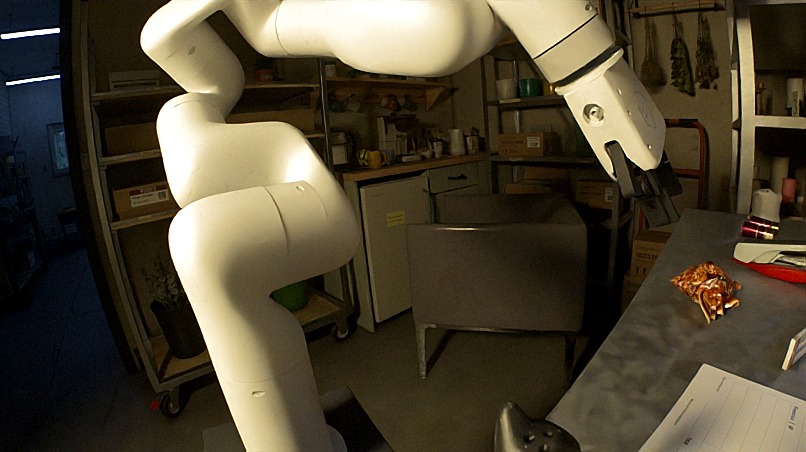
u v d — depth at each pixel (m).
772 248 0.385
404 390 1.495
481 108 2.958
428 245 1.403
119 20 1.346
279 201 0.295
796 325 0.277
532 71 2.534
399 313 2.221
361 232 1.883
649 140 0.279
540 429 0.116
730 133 1.690
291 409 0.302
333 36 0.324
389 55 0.296
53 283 2.913
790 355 0.214
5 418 1.008
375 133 2.605
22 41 2.744
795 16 0.598
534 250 1.282
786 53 0.955
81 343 1.801
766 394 0.205
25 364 1.469
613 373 0.284
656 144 0.286
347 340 1.936
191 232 0.247
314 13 0.352
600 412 0.241
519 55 2.394
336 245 0.321
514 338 1.829
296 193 0.309
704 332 0.313
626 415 0.232
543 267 1.284
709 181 1.840
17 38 2.619
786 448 0.153
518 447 0.111
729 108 1.662
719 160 1.771
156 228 1.644
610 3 1.638
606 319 1.885
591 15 0.261
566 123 2.445
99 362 1.619
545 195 1.846
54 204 4.376
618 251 2.231
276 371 0.290
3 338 1.713
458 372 1.594
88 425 1.127
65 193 4.499
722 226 0.647
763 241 0.409
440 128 3.080
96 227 1.419
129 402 1.328
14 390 1.219
